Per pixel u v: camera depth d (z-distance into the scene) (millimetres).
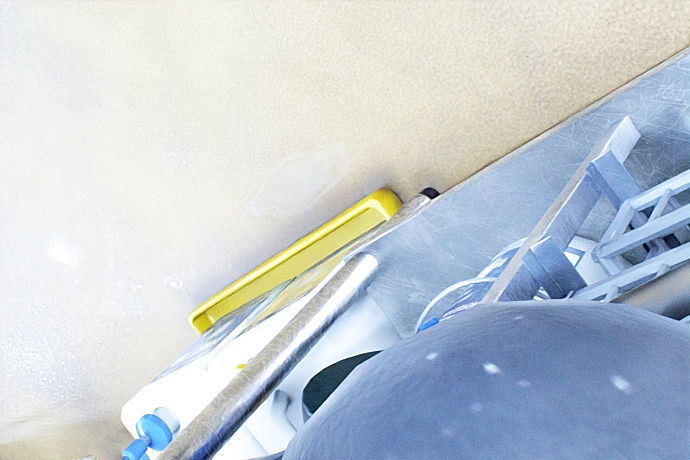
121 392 1949
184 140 1538
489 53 1205
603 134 933
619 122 933
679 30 1081
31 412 2154
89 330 1905
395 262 1172
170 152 1566
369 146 1362
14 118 1719
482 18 1189
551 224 773
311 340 1066
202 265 1654
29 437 2208
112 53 1528
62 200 1760
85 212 1743
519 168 1027
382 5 1249
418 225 1129
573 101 1180
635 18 1099
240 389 977
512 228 1067
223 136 1492
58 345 1982
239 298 1632
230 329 1468
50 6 1547
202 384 1346
